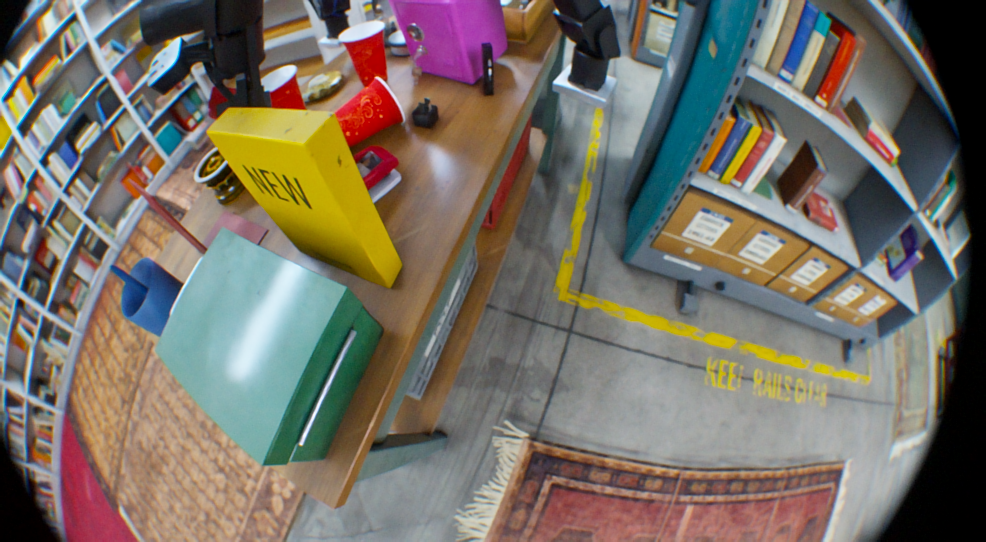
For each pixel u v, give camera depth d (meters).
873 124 0.265
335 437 0.245
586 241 1.209
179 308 0.213
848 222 0.592
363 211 0.236
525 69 0.524
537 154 1.158
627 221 1.244
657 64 1.926
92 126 0.911
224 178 0.378
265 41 1.409
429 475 0.823
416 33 0.435
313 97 0.508
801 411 0.702
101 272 1.251
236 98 0.245
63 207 0.830
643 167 1.020
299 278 0.222
